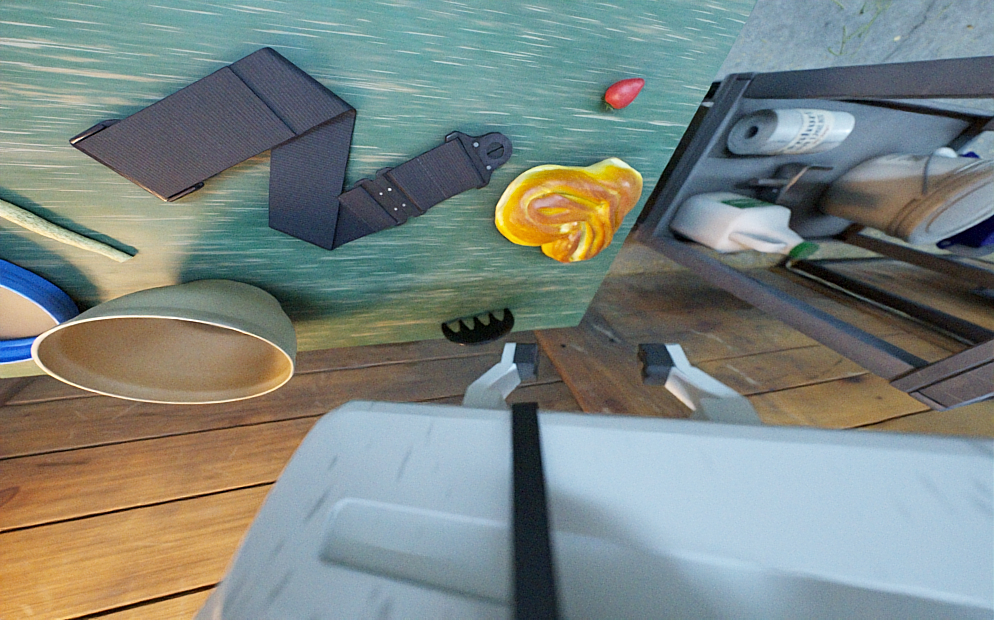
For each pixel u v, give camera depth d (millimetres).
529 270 394
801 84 489
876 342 452
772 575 60
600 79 244
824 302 1194
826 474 71
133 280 289
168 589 373
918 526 61
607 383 704
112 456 497
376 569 72
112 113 198
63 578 374
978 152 1133
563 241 316
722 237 699
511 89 236
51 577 373
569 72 236
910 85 388
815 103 653
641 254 1163
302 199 253
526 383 707
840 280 1242
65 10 164
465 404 115
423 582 68
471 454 90
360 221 285
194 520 434
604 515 71
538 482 75
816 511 65
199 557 400
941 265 844
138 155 205
